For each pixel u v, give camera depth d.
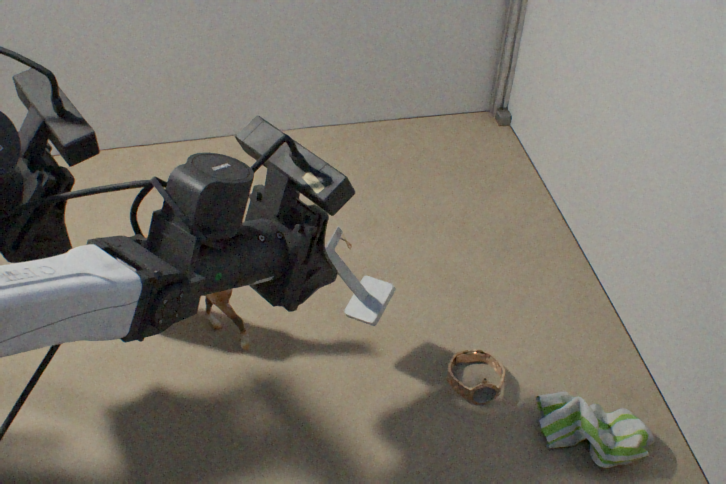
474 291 1.203
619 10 1.087
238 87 1.340
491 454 1.029
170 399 1.051
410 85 1.413
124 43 1.245
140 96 1.309
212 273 0.819
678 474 1.022
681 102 0.987
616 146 1.141
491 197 1.335
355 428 1.042
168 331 1.121
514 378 1.107
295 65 1.339
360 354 1.118
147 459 0.992
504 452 1.032
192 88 1.322
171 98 1.324
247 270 0.849
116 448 0.999
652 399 1.096
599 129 1.179
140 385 1.061
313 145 1.391
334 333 1.138
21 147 0.838
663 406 1.090
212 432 1.024
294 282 0.893
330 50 1.336
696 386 1.024
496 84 1.441
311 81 1.365
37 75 0.859
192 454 1.002
